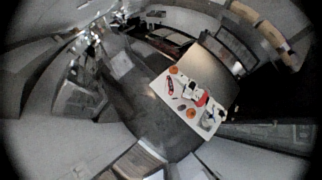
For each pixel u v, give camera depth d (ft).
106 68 2.812
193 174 1.311
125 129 3.785
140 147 3.795
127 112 3.796
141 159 3.330
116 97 3.232
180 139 4.036
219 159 1.231
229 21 0.610
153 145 3.902
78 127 0.777
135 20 2.896
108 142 1.607
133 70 5.928
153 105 4.927
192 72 1.882
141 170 2.784
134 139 3.597
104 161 0.734
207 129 1.362
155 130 4.331
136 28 3.619
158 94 1.777
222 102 1.527
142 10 1.897
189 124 1.510
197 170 1.432
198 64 1.800
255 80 0.656
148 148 3.787
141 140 4.027
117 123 3.508
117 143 2.026
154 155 3.545
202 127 1.398
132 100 5.046
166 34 2.264
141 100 5.047
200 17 1.248
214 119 0.848
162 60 3.363
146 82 5.507
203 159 2.016
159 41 2.465
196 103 0.859
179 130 4.292
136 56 6.312
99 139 1.311
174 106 1.675
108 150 1.255
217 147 2.030
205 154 2.290
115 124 3.214
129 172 2.513
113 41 8.720
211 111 0.799
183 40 2.079
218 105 0.805
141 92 5.246
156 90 1.812
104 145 1.296
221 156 1.291
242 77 1.001
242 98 1.054
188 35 2.470
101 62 2.637
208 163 1.496
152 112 4.765
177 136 4.136
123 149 1.976
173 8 1.491
